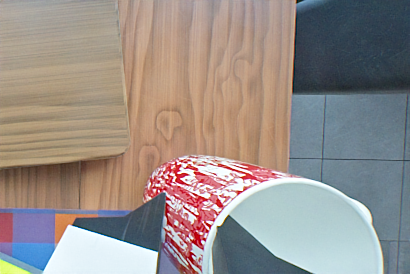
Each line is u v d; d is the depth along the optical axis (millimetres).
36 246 204
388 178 971
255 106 201
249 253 91
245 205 181
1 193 204
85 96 176
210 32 200
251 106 201
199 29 200
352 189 972
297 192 137
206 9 199
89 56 176
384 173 970
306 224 141
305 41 642
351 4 544
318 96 962
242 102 201
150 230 106
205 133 202
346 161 969
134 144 202
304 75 644
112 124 177
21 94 176
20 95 177
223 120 202
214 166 143
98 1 175
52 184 203
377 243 110
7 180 203
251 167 131
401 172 970
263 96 201
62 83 176
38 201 204
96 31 175
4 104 177
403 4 463
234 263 86
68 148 178
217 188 124
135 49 200
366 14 517
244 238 101
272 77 201
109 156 178
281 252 152
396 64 471
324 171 971
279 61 200
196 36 200
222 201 115
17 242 204
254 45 200
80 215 203
